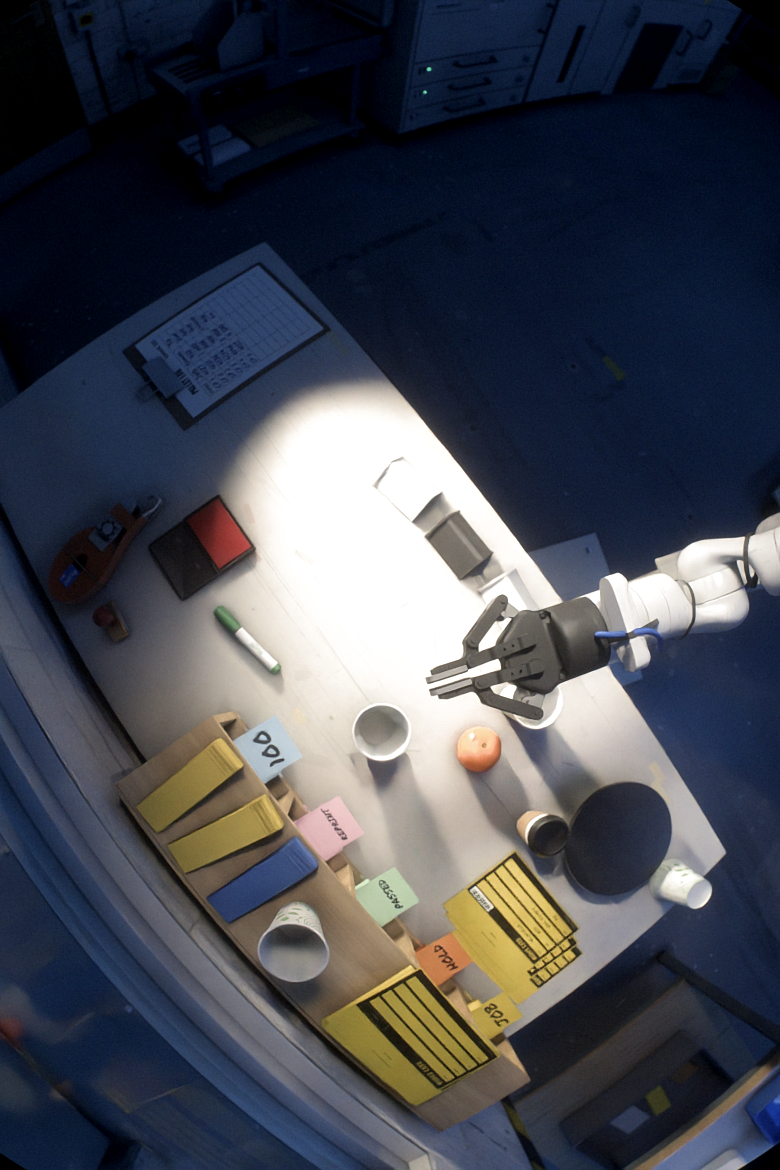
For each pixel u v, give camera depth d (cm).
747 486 203.8
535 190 221.8
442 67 178.5
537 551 189.7
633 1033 143.8
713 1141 80.8
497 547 97.9
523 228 216.1
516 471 195.2
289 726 90.3
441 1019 64.3
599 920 88.3
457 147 223.5
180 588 92.2
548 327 207.1
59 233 199.9
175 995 57.5
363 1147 54.6
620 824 87.2
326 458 98.1
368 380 101.3
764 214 240.7
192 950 62.9
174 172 209.3
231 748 70.9
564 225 218.9
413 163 218.8
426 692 93.0
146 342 99.0
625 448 200.8
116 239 200.6
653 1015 145.3
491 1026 77.1
